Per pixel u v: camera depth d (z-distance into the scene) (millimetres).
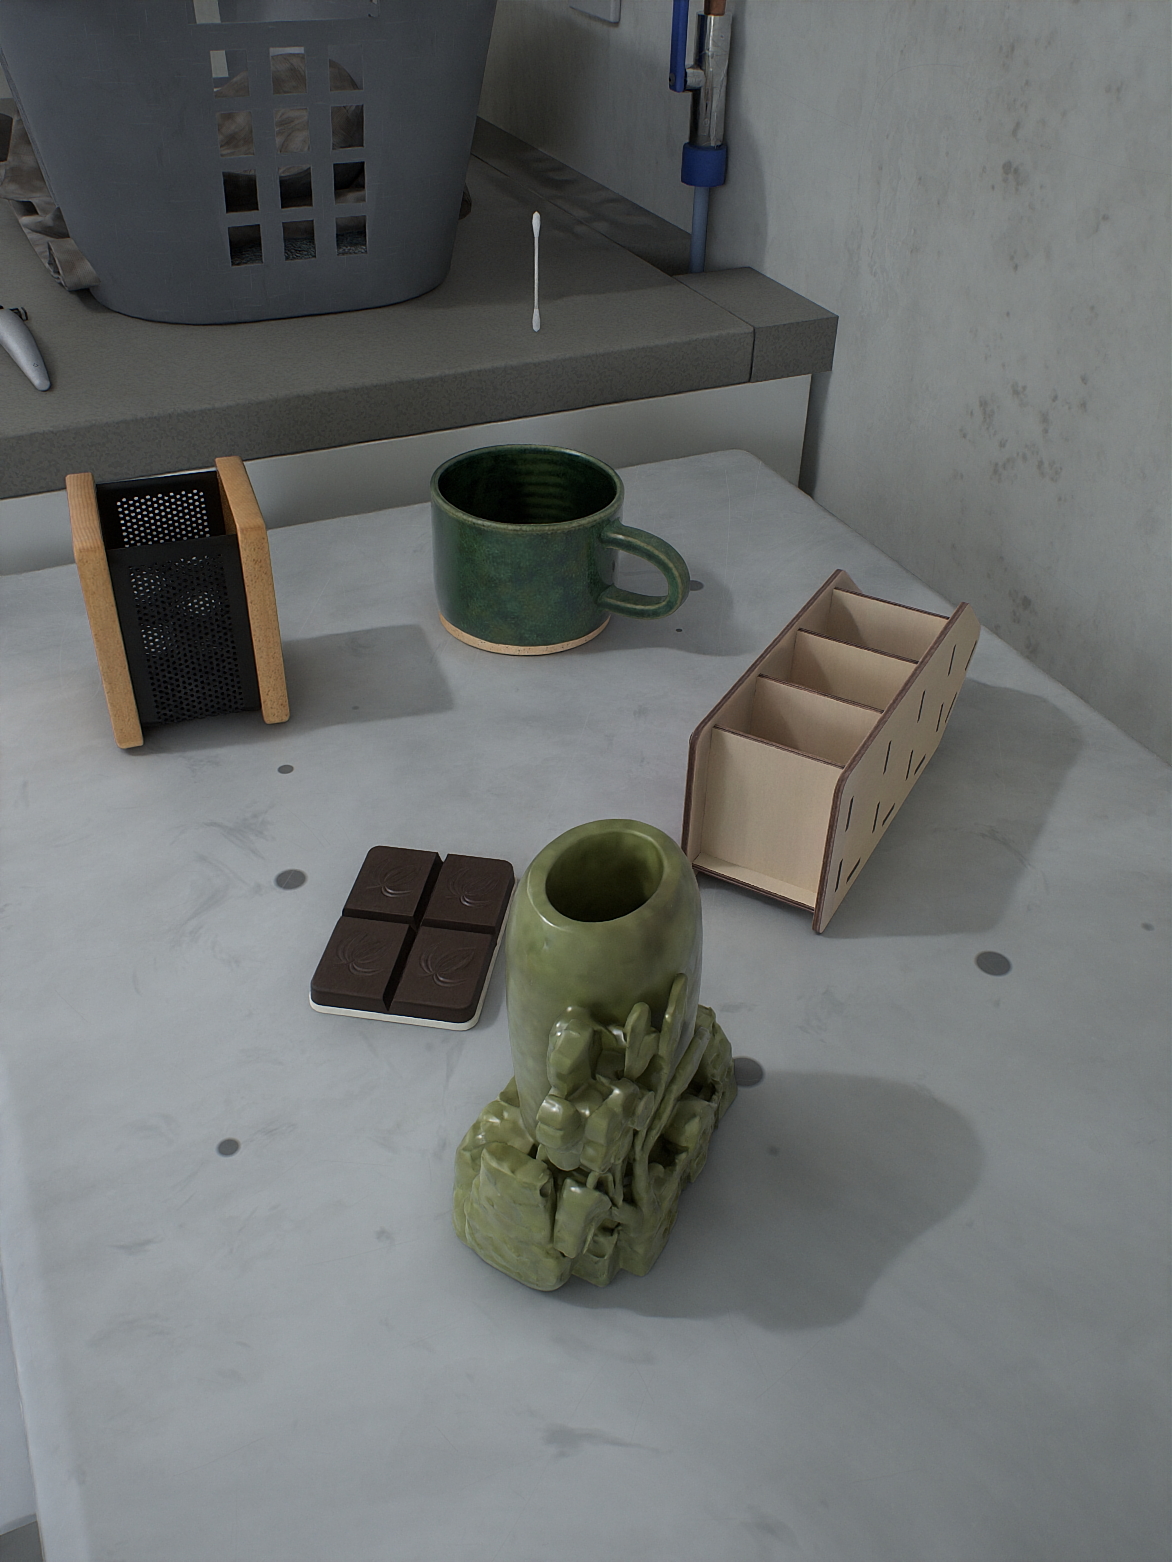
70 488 599
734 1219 430
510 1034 401
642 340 898
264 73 805
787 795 520
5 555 793
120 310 908
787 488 859
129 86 786
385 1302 405
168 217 845
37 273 981
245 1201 431
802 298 974
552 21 1227
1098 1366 394
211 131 815
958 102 793
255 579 589
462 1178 424
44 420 772
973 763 628
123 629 588
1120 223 708
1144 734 778
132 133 806
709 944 529
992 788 613
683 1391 385
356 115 944
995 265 797
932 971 520
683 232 1101
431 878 544
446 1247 420
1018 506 828
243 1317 400
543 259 1034
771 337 932
